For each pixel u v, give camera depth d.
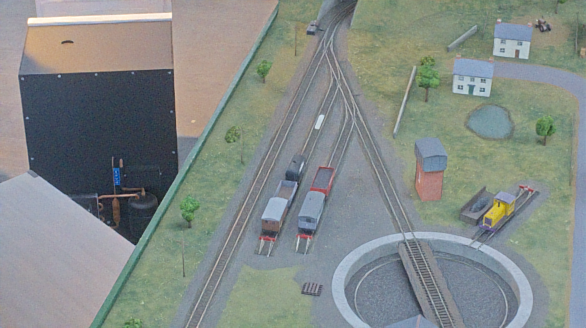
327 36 2.982
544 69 2.840
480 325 2.072
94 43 3.555
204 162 2.471
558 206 2.342
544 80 2.792
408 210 2.327
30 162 3.534
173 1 5.198
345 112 2.654
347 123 2.611
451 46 2.914
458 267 2.215
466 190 2.389
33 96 3.422
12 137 4.201
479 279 2.184
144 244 2.206
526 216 2.312
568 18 3.089
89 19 3.677
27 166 4.038
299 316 2.048
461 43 2.957
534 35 3.000
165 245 2.221
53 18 3.682
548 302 2.084
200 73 4.624
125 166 3.574
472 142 2.549
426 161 2.302
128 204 3.576
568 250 2.217
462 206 2.287
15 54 4.754
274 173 2.438
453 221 2.296
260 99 2.703
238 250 2.210
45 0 3.869
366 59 2.877
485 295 2.144
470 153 2.511
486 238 2.246
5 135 4.212
